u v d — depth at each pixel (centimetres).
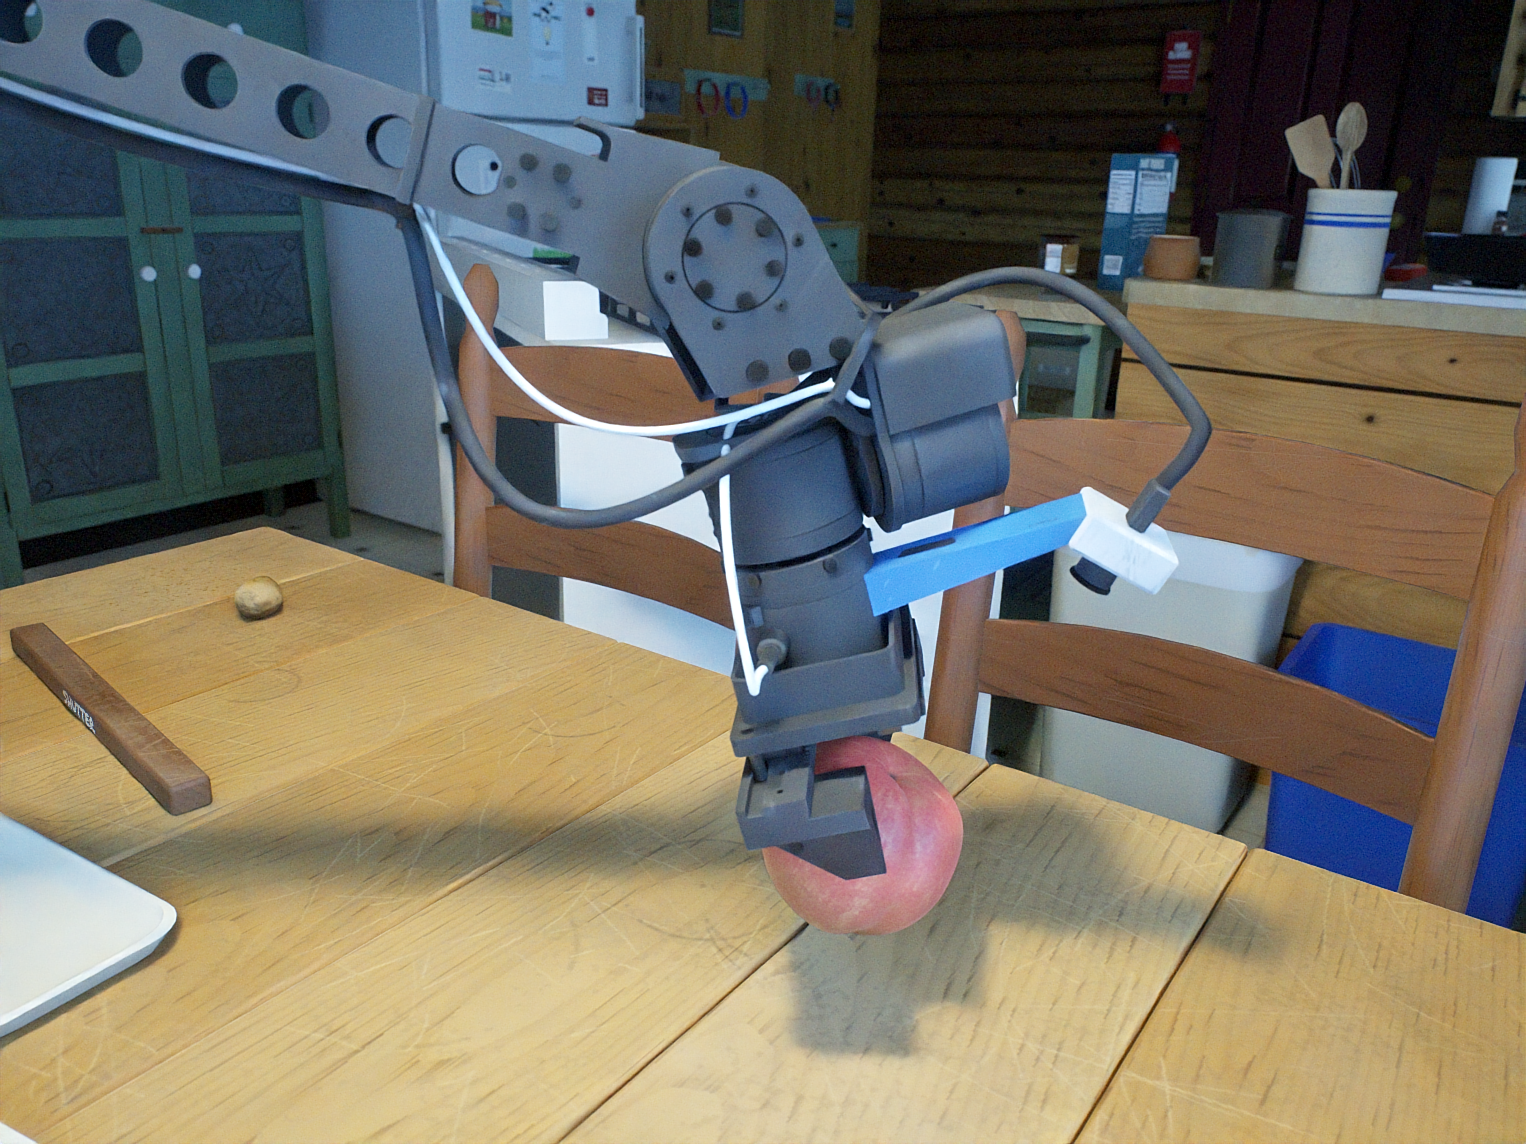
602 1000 49.6
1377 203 191.7
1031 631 80.8
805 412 40.7
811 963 52.3
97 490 289.5
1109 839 62.9
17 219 261.9
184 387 300.8
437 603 93.4
